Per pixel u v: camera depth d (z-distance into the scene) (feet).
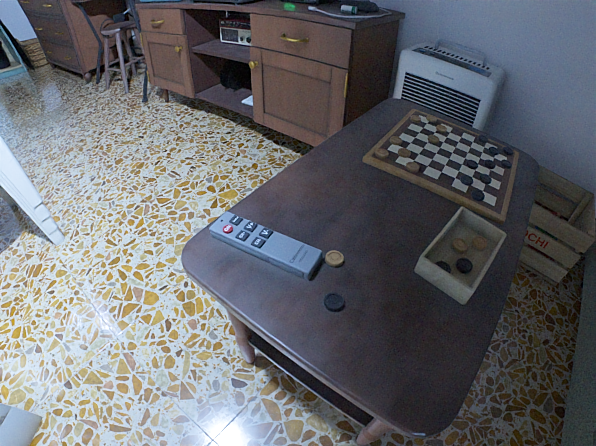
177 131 5.213
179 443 2.175
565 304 2.992
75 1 5.597
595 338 2.190
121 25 5.868
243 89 5.192
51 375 2.425
